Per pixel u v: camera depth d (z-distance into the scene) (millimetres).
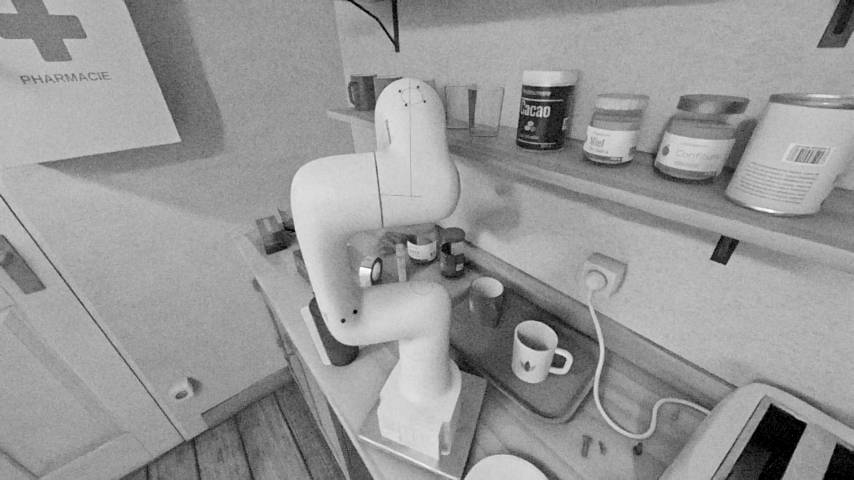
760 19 397
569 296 758
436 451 499
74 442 1110
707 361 576
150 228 1020
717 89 447
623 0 494
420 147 314
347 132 1323
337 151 1326
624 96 446
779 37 390
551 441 547
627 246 617
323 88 1198
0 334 895
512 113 714
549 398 610
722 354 554
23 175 812
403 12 869
